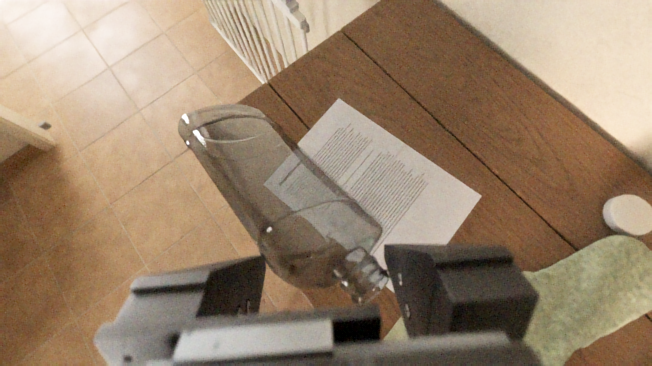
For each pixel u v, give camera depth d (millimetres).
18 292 1310
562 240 409
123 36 1682
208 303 104
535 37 448
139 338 85
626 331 373
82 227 1376
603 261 383
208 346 80
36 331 1258
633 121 414
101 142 1497
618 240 389
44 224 1392
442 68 497
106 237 1354
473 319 94
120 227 1363
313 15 959
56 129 1536
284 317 86
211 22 1580
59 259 1340
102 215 1386
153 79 1584
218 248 1305
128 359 91
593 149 441
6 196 1447
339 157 465
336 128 479
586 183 428
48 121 1554
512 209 425
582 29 394
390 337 383
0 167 1416
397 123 475
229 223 1334
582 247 404
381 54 513
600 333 367
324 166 462
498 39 498
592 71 415
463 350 74
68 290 1298
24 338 1253
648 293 375
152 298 100
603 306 374
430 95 485
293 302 1222
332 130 479
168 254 1313
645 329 372
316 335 81
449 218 427
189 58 1607
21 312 1285
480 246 110
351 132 475
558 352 358
